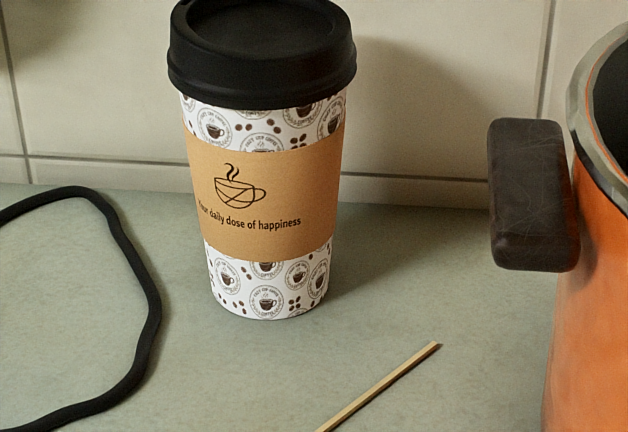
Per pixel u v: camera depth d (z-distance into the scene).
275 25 0.504
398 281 0.583
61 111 0.635
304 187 0.509
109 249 0.609
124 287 0.580
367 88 0.605
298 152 0.495
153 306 0.555
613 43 0.433
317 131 0.496
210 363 0.529
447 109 0.607
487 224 0.628
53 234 0.621
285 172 0.499
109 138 0.642
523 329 0.550
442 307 0.565
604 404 0.387
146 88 0.620
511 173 0.398
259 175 0.498
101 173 0.656
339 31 0.487
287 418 0.498
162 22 0.596
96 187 0.662
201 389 0.514
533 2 0.567
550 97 0.596
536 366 0.527
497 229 0.372
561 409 0.430
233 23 0.506
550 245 0.365
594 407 0.396
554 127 0.428
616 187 0.344
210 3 0.515
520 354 0.534
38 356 0.534
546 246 0.365
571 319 0.407
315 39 0.491
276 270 0.535
